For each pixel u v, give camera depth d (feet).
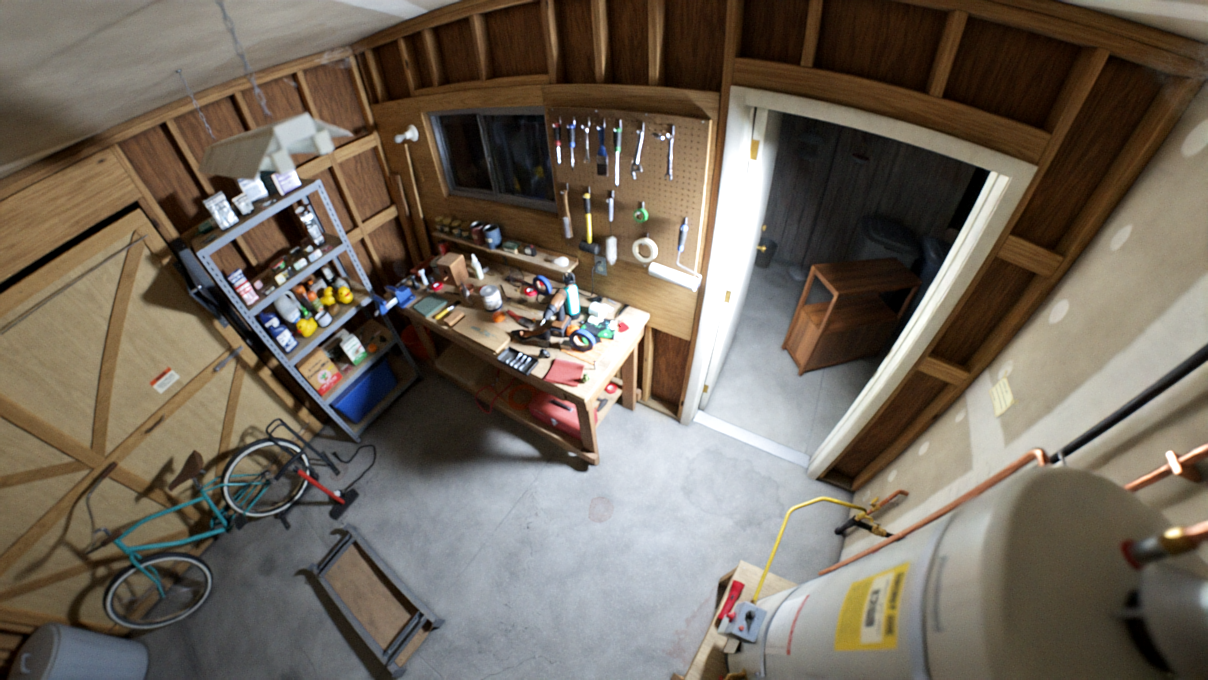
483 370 8.638
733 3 2.797
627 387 8.059
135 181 3.483
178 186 4.247
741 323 10.471
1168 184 1.260
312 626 5.076
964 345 3.817
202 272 4.960
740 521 6.569
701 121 3.835
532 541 6.573
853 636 1.556
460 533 6.681
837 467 6.805
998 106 2.180
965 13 1.776
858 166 9.008
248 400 6.488
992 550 0.948
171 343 4.731
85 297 3.254
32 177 2.233
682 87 3.965
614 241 5.830
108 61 1.211
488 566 6.214
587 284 6.981
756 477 7.192
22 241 2.321
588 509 7.011
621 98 4.201
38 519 2.824
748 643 3.165
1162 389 1.117
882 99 2.665
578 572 6.121
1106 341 1.748
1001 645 0.713
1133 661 0.486
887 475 5.418
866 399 5.205
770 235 12.268
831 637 1.772
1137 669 0.467
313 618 5.189
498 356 6.055
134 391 4.232
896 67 2.557
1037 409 2.407
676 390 8.133
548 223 6.449
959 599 0.967
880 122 2.787
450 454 7.995
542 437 8.253
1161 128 1.248
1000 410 2.993
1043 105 1.912
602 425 8.401
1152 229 1.402
